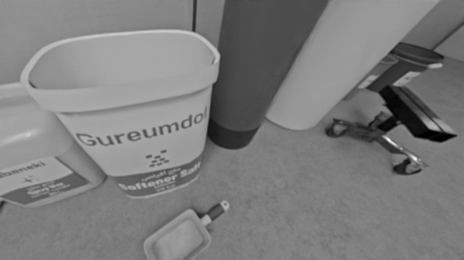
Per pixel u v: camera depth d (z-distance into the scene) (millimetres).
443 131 480
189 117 293
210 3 527
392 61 811
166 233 481
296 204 553
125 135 270
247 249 464
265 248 467
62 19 418
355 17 429
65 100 194
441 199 579
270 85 437
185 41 347
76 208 523
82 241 464
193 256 395
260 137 753
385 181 621
